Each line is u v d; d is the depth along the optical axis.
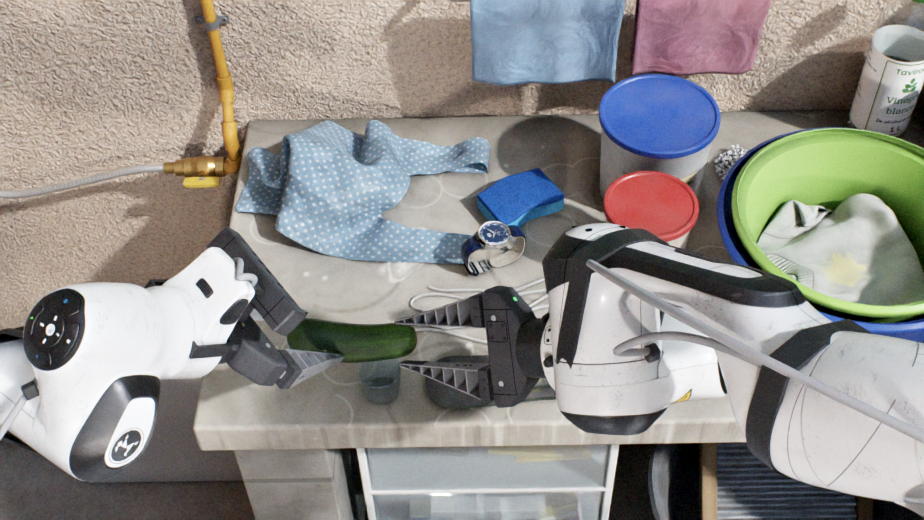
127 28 1.551
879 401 0.712
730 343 0.762
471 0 1.436
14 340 1.054
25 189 1.780
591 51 1.495
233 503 2.154
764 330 0.802
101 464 1.001
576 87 1.632
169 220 1.834
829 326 0.794
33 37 1.561
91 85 1.625
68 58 1.589
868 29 1.558
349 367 1.368
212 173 1.667
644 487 2.158
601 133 1.480
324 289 1.450
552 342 0.994
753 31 1.470
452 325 1.192
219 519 2.132
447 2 1.521
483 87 1.631
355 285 1.454
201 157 1.668
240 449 1.348
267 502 1.539
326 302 1.436
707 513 1.984
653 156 1.405
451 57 1.590
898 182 1.420
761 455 0.800
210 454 2.145
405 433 1.323
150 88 1.629
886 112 1.540
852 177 1.445
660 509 1.916
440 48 1.579
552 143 1.622
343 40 1.568
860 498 1.980
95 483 2.189
